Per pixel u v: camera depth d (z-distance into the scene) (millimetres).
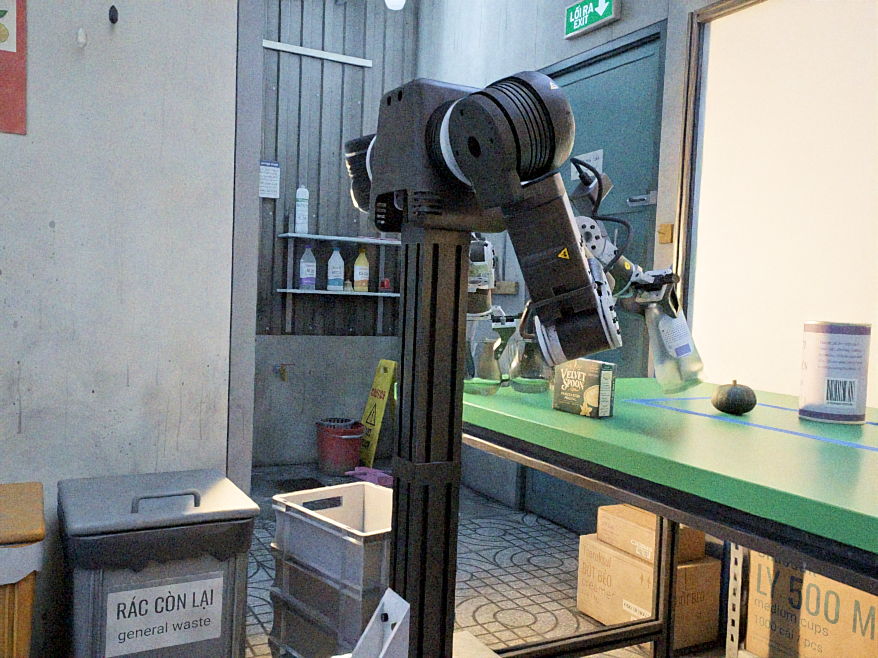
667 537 1946
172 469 1851
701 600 2333
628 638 1917
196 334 1857
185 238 1832
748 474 877
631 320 3120
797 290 1691
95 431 1767
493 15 3989
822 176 1644
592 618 2515
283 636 1972
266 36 4331
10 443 1690
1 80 1639
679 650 2296
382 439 4791
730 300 1847
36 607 1735
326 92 4488
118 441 1791
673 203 2880
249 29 1872
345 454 4264
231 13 1850
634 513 2455
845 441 1128
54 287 1710
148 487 1633
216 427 1893
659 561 1974
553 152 781
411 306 929
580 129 3418
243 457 1928
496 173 770
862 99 1571
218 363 1885
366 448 4512
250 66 1878
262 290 4406
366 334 4721
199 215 1843
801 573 1918
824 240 1638
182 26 1801
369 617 1762
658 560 1972
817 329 1313
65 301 1722
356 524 2176
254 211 1903
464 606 2567
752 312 1792
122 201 1763
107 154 1743
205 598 1497
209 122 1841
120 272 1770
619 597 2387
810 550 800
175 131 1807
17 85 1653
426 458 931
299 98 4432
